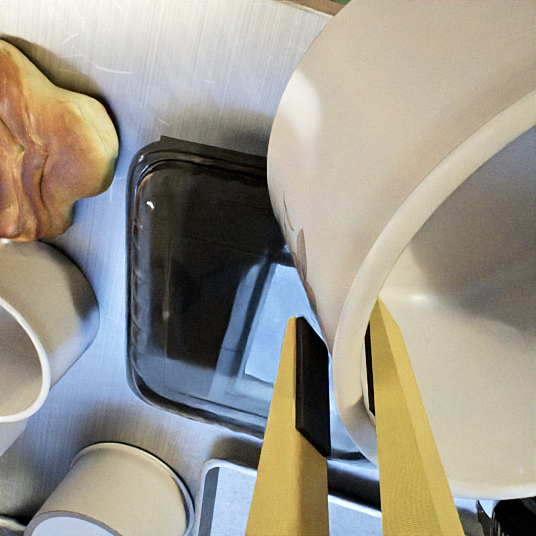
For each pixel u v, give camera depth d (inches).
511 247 9.95
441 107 5.61
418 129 5.67
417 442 5.75
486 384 8.92
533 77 5.22
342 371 6.03
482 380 8.97
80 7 19.42
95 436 26.76
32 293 21.49
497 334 9.56
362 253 5.76
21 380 24.47
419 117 5.73
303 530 6.01
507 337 9.49
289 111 7.72
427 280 9.96
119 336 24.24
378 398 6.18
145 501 24.96
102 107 20.25
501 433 8.31
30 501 29.61
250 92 19.10
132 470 25.61
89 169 20.11
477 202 9.34
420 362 9.01
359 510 23.51
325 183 6.61
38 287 21.78
